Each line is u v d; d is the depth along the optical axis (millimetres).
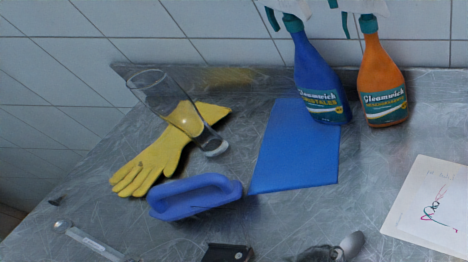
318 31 580
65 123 877
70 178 594
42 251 502
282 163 599
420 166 587
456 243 488
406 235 500
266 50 624
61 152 1014
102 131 899
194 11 561
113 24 595
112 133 668
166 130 669
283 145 628
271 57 637
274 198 552
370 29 478
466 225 507
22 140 967
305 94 593
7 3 571
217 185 491
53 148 996
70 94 772
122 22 590
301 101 707
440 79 641
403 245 491
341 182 570
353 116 679
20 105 821
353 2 442
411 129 649
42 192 1302
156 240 509
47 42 641
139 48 639
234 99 727
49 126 894
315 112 633
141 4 556
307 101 611
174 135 636
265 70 650
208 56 645
